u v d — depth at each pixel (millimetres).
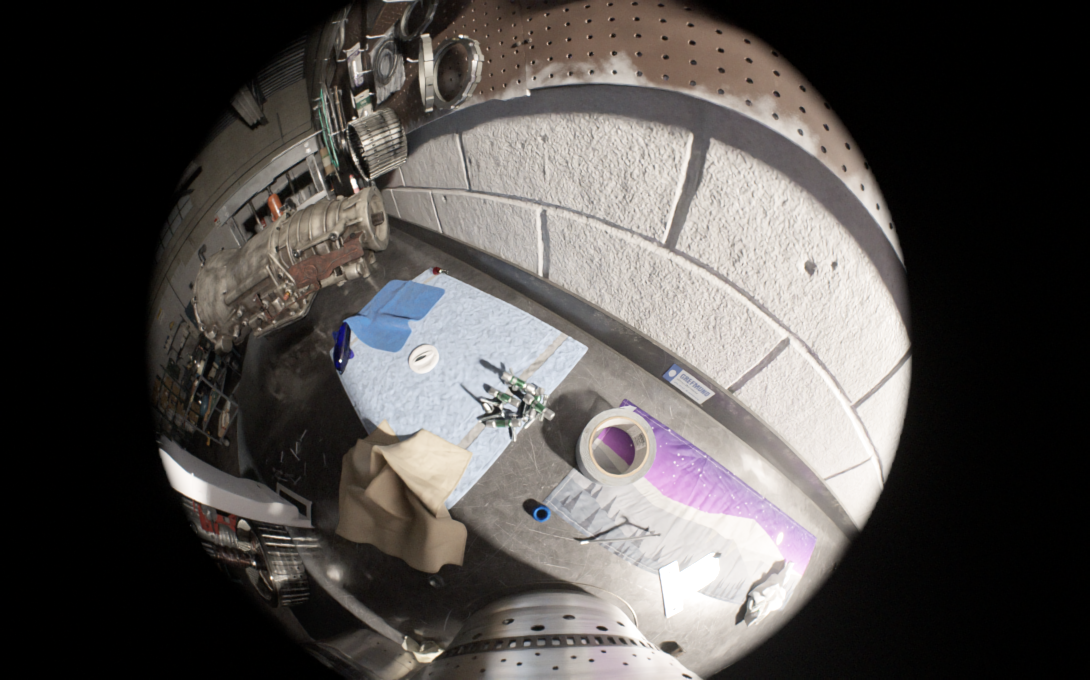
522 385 336
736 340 212
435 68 144
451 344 428
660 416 319
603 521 232
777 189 77
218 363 1154
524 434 322
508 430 323
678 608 99
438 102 196
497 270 512
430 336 444
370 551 186
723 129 80
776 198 84
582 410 340
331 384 381
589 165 217
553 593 150
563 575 185
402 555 192
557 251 362
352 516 204
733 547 142
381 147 307
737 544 142
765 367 187
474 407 348
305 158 610
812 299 96
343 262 463
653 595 135
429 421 334
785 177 61
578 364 392
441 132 312
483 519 244
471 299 505
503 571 193
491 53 111
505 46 97
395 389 370
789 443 170
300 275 410
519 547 217
